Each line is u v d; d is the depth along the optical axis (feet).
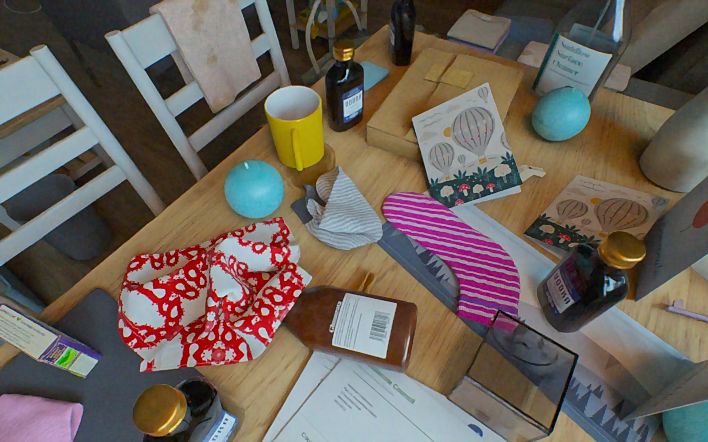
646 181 1.809
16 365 1.355
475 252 1.572
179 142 2.502
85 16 4.867
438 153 1.752
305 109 1.893
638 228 1.515
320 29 6.572
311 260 1.598
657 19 2.891
